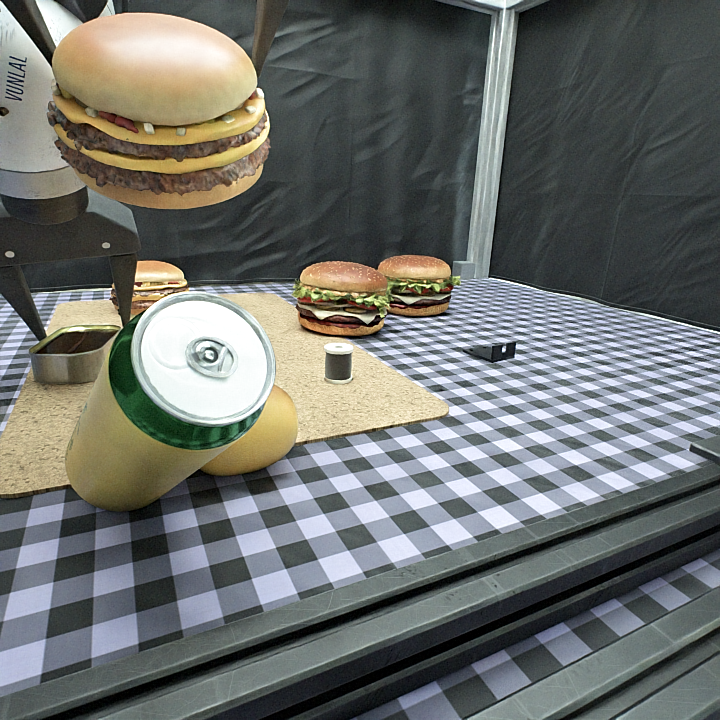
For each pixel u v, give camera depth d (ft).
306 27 2.859
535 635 0.664
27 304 1.379
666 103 2.504
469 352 1.876
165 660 0.498
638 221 2.697
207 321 0.586
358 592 0.595
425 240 3.672
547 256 3.282
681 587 0.758
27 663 0.595
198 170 0.755
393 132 3.301
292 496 0.951
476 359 1.826
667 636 0.549
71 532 0.826
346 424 1.239
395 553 0.809
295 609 0.567
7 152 0.964
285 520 0.880
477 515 0.916
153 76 0.677
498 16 3.286
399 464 1.082
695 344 2.155
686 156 2.457
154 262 2.270
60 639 0.629
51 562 0.758
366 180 3.312
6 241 1.175
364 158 3.262
